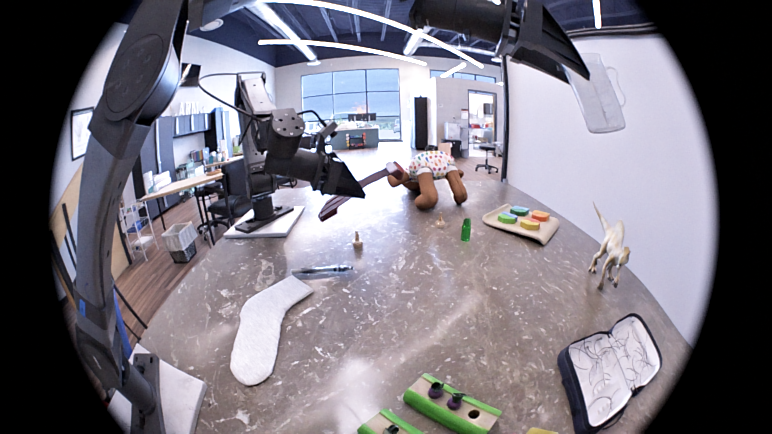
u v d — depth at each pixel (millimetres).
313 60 8679
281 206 720
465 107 6514
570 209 615
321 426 178
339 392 224
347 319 338
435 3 183
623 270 347
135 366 125
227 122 5465
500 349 264
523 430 143
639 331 171
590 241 494
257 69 7541
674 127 109
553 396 171
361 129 8874
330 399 214
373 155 7182
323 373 248
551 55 158
